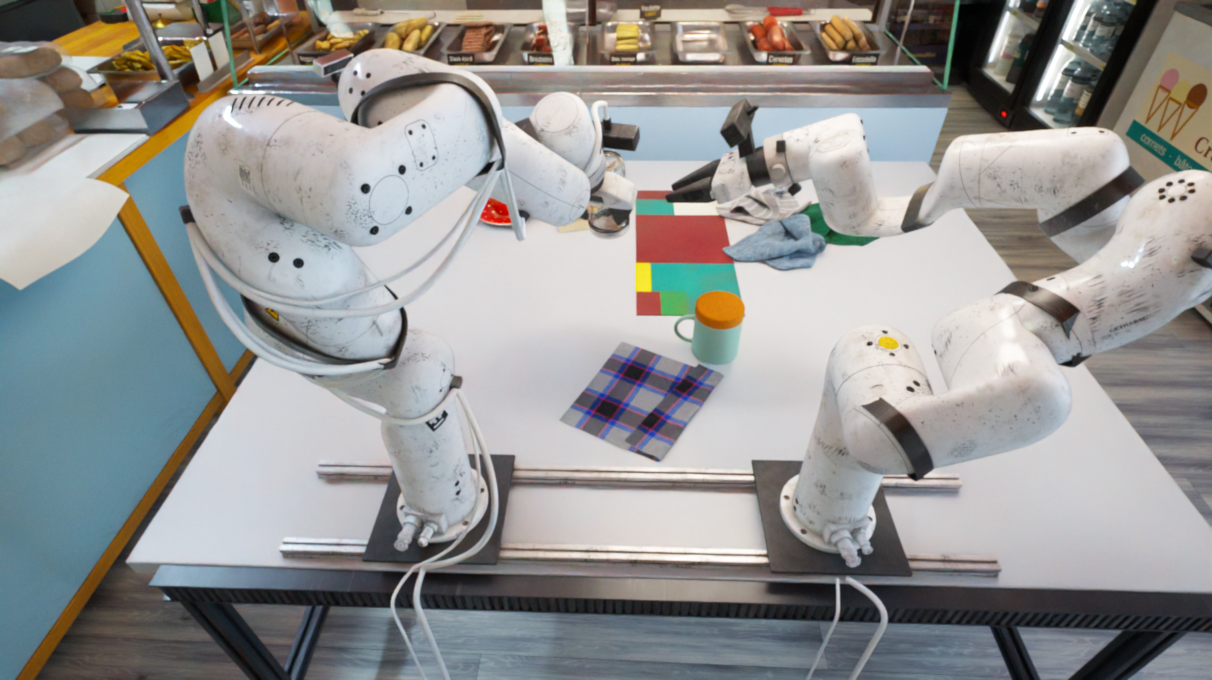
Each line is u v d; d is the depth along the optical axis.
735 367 1.148
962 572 0.836
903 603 0.818
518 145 0.673
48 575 1.410
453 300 1.311
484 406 1.085
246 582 0.853
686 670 1.459
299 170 0.438
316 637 1.336
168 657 1.499
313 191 0.433
